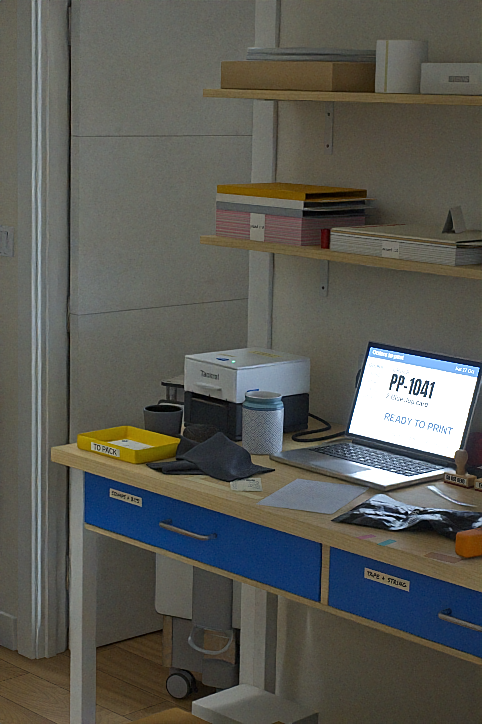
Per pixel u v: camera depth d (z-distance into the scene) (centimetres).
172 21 447.3
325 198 331.8
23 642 455.0
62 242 438.4
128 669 447.2
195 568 404.4
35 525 447.0
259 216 336.5
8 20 431.8
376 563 267.1
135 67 440.8
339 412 357.2
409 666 349.9
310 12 350.9
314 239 331.3
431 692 346.0
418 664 347.9
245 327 483.5
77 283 438.6
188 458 310.7
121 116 440.0
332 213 338.2
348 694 364.5
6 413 452.0
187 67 453.4
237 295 479.4
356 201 342.6
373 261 310.6
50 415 442.5
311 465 309.6
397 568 263.8
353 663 362.3
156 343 460.5
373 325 347.0
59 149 433.2
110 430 330.7
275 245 329.9
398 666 352.2
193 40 453.4
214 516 295.7
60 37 428.1
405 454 319.1
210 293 471.9
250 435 322.3
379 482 297.4
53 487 447.0
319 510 281.3
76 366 442.9
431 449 315.0
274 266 367.4
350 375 353.6
